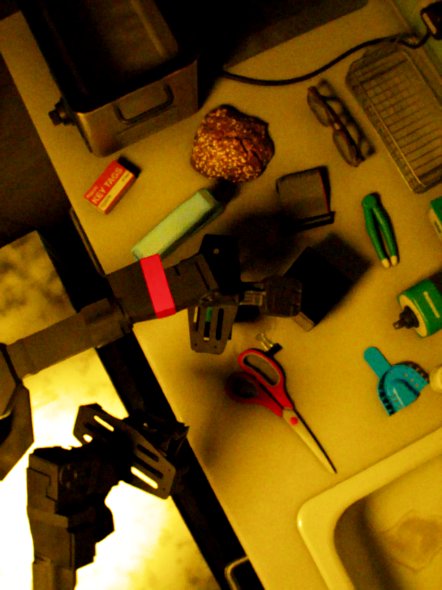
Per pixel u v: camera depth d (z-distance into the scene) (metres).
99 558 1.283
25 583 1.276
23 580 1.277
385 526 1.241
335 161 1.200
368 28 1.233
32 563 0.812
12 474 1.304
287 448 1.138
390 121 1.210
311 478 1.132
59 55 1.010
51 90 1.218
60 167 1.200
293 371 1.154
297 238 1.183
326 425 1.143
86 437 1.313
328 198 1.192
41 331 0.923
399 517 1.244
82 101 1.001
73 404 1.321
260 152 1.175
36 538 0.808
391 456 1.128
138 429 0.925
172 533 1.290
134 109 1.065
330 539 1.110
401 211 1.189
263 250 1.180
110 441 0.877
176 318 1.166
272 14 1.225
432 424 1.142
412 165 1.199
